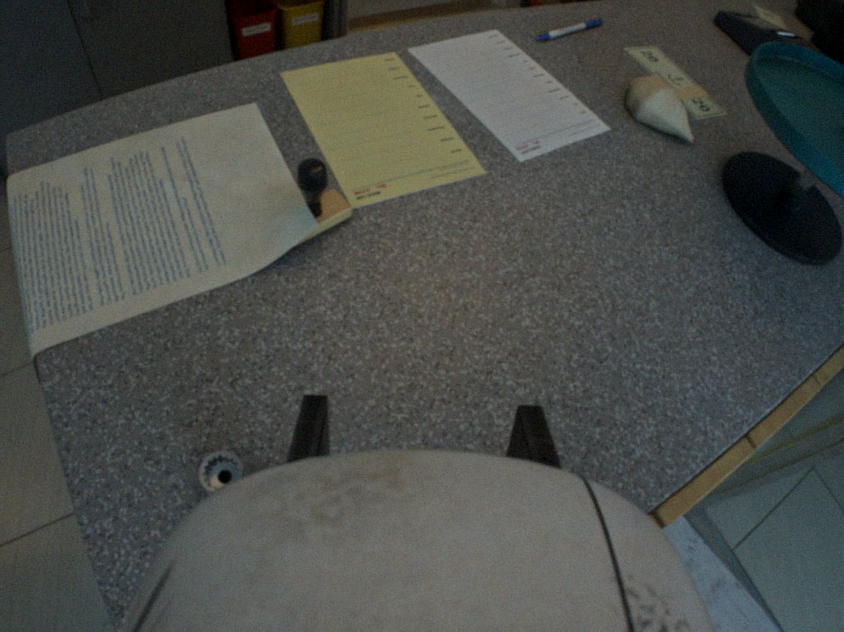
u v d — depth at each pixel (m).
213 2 1.412
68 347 0.360
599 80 0.612
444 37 0.613
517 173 0.505
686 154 0.563
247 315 0.392
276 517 0.051
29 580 1.041
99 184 0.437
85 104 1.450
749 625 0.443
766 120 0.417
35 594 1.029
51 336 0.360
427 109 0.535
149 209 0.429
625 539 0.053
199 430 0.345
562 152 0.530
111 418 0.340
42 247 0.396
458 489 0.053
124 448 0.331
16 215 0.410
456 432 0.368
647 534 0.056
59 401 0.339
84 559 1.088
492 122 0.538
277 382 0.369
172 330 0.378
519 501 0.053
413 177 0.483
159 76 1.519
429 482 0.054
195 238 0.420
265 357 0.377
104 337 0.368
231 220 0.433
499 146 0.521
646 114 0.566
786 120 0.396
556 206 0.489
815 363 0.441
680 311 0.447
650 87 0.560
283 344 0.384
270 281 0.409
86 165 0.446
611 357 0.414
